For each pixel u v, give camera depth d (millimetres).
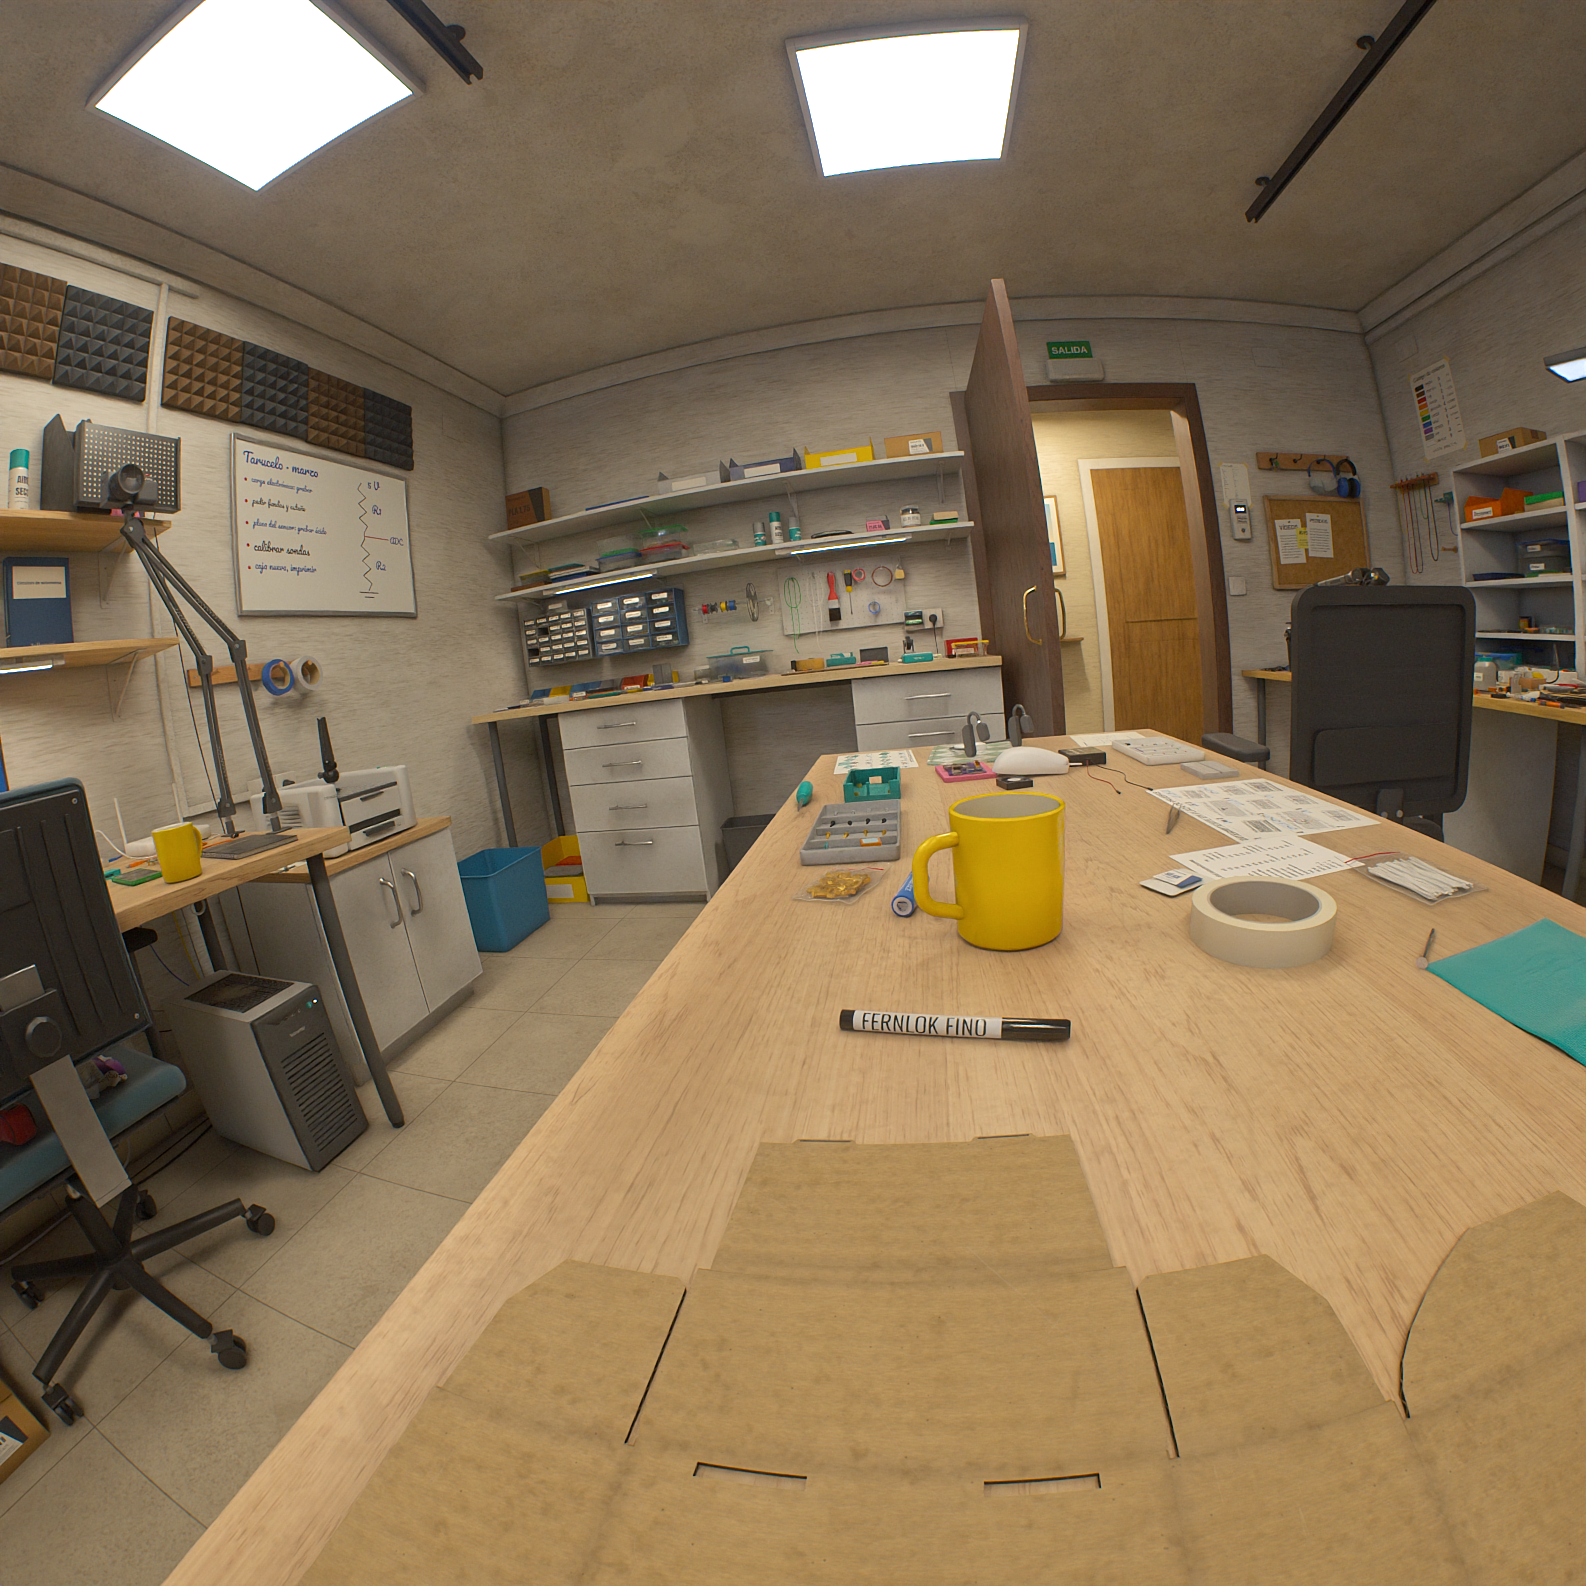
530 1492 112
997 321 1681
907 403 2764
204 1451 464
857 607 2969
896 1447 124
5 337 758
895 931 486
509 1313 178
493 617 3091
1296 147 1124
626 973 2191
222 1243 904
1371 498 2354
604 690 2993
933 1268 188
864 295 2479
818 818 804
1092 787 844
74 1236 793
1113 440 3726
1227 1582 60
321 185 1212
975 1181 226
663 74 1136
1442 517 2019
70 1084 564
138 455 1048
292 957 1490
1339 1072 228
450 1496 107
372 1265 924
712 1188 246
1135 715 4010
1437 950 289
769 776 3218
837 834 766
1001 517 2268
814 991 411
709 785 2907
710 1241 216
